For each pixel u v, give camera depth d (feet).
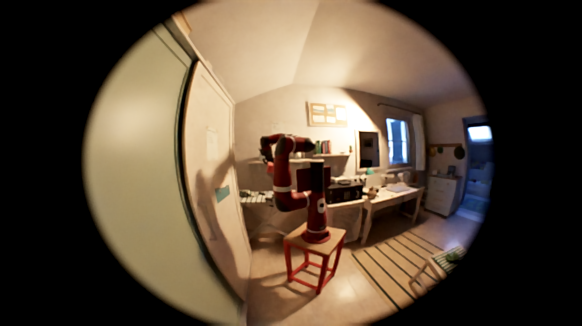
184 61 1.061
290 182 2.403
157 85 0.805
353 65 3.479
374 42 2.033
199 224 1.462
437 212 4.525
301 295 2.172
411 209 5.612
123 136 0.546
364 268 2.918
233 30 1.408
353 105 5.615
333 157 5.666
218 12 0.796
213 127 2.290
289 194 2.414
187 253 1.084
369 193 4.386
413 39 1.295
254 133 5.222
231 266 2.001
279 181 2.325
